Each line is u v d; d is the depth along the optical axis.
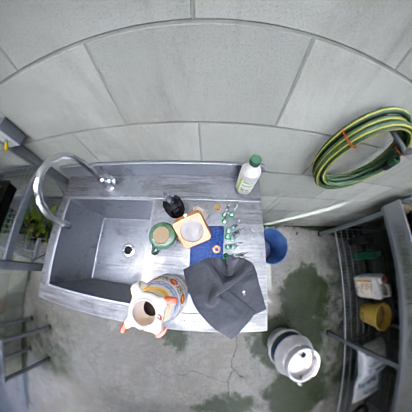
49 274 0.455
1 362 0.459
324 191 0.708
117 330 1.082
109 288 0.570
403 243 0.559
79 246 0.625
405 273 0.520
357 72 0.199
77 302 0.425
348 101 0.265
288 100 0.299
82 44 0.176
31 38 0.129
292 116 0.338
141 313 0.291
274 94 0.290
